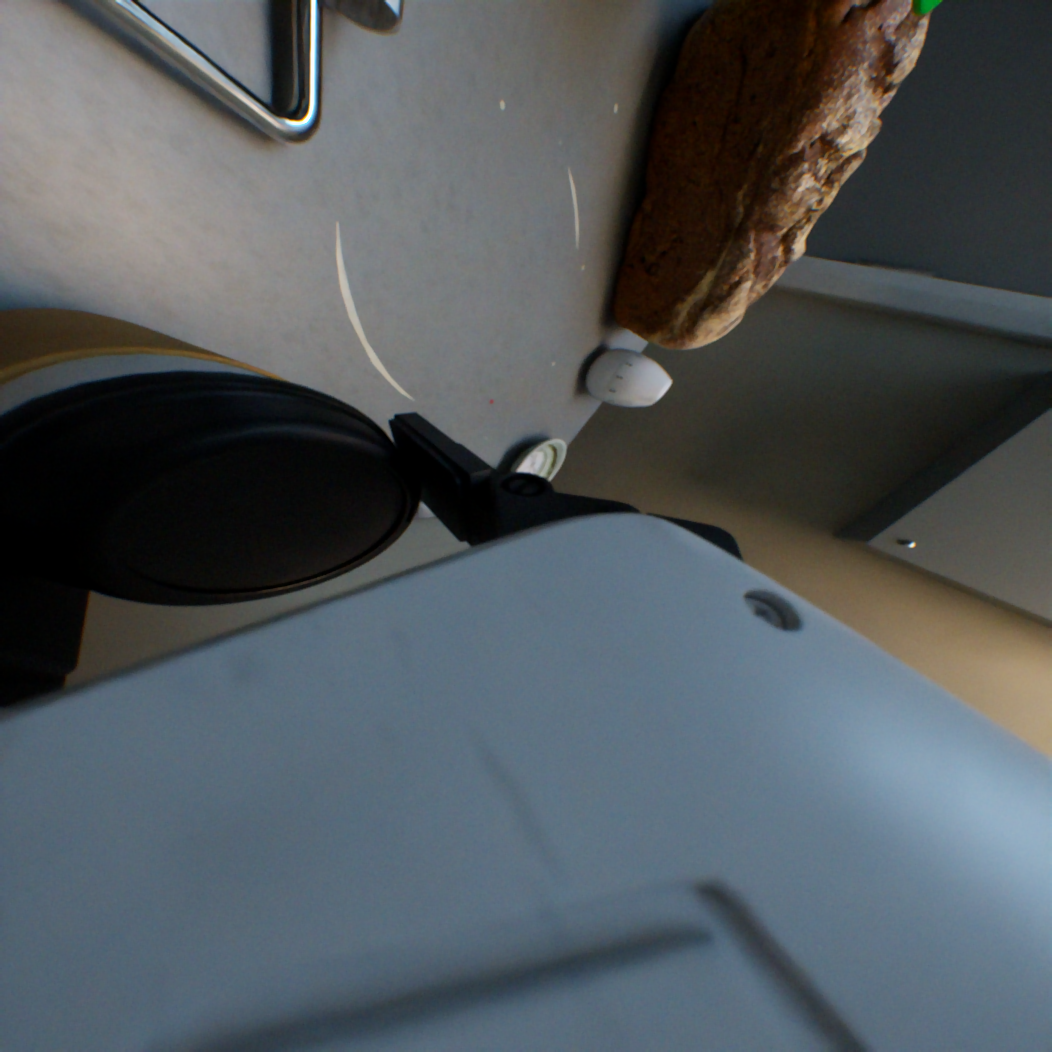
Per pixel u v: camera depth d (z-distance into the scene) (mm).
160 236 83
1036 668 381
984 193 361
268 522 59
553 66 117
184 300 94
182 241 86
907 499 372
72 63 62
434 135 107
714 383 483
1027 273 355
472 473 59
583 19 113
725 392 478
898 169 386
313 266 109
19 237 70
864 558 433
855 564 438
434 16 89
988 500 321
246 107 73
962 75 359
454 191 122
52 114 64
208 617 109
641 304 229
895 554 353
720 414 484
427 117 103
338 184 99
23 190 67
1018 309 350
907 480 405
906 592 420
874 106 140
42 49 60
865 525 399
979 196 363
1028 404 334
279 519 61
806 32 114
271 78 78
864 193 399
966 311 365
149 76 68
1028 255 353
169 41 62
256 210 91
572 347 254
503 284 167
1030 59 339
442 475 65
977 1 349
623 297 233
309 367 130
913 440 403
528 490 61
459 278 148
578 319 234
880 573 428
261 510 57
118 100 68
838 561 445
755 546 483
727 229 171
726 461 487
